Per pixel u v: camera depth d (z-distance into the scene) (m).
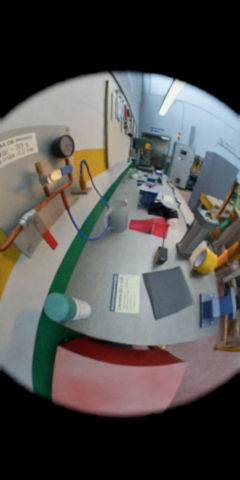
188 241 0.377
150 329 0.262
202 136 1.520
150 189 0.610
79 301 0.227
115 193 0.832
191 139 1.819
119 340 0.239
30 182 0.124
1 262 0.098
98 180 0.477
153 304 0.312
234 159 1.448
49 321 0.225
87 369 0.145
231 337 0.363
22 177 0.101
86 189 0.276
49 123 0.077
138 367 0.160
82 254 0.445
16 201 0.108
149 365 0.165
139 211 0.660
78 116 0.130
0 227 0.087
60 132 0.119
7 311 0.089
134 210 0.665
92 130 0.240
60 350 0.178
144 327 0.268
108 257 0.440
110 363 0.172
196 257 0.442
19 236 0.132
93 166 0.378
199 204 2.072
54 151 0.131
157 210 0.650
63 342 0.277
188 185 3.219
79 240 0.422
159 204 0.625
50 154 0.137
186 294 0.314
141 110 1.378
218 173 1.249
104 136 0.352
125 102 0.315
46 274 0.237
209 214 0.279
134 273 0.396
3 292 0.093
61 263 0.310
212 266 0.303
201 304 0.288
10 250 0.121
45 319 0.209
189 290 0.326
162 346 0.713
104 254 0.448
